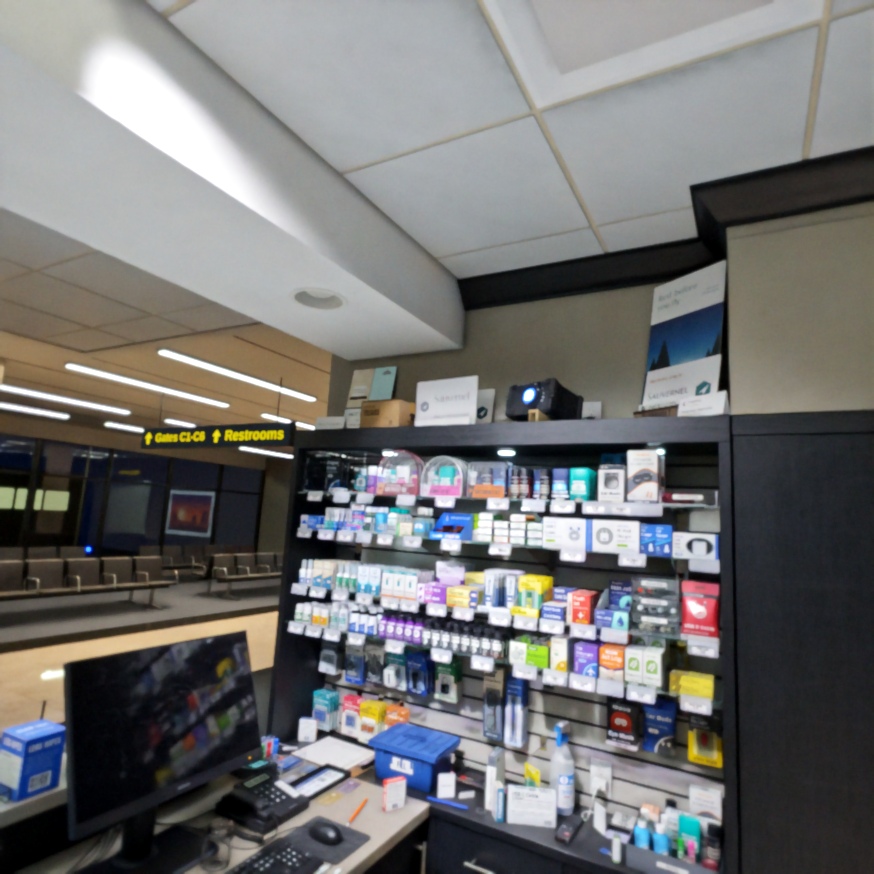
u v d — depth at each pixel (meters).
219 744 1.565
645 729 1.828
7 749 1.396
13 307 3.149
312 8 1.172
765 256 1.638
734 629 1.586
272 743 2.180
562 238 2.045
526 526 1.908
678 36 1.213
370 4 1.155
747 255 1.662
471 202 1.849
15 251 2.424
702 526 1.890
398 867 1.744
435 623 2.008
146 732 1.410
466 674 2.225
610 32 1.183
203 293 2.018
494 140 1.543
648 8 1.124
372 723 2.292
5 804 1.337
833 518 1.466
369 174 1.730
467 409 2.220
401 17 1.181
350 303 2.030
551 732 2.021
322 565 2.287
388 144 1.586
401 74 1.333
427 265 2.217
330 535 2.264
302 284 1.886
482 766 2.123
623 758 1.895
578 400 2.049
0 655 6.494
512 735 2.002
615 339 2.159
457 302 2.441
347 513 2.354
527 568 2.159
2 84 1.048
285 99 1.436
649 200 1.780
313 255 1.669
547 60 1.299
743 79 1.289
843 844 1.356
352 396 2.704
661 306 2.061
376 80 1.356
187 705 1.526
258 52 1.293
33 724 1.462
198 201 1.410
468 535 2.064
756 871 1.428
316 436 2.375
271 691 2.277
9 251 2.428
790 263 1.603
